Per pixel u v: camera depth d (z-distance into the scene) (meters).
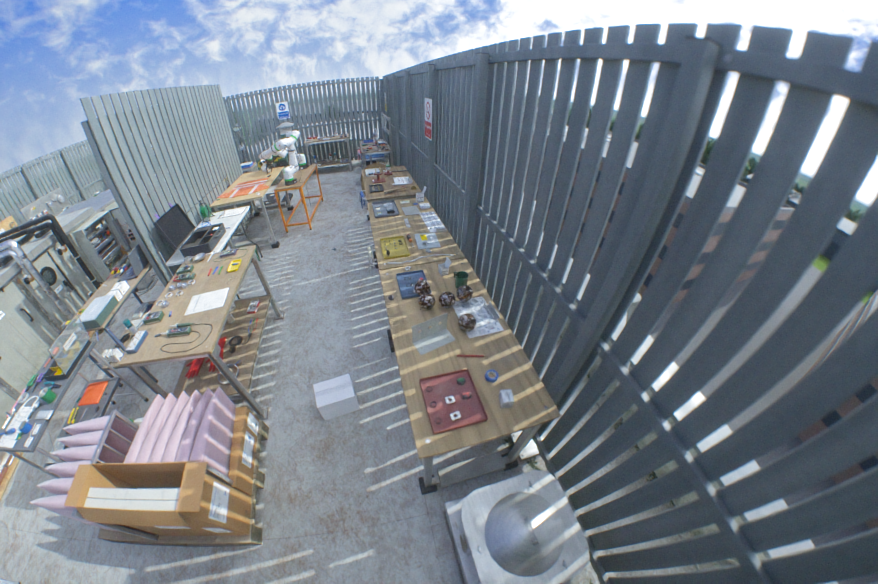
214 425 1.288
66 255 2.172
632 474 0.882
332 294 2.997
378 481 1.598
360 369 2.264
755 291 0.461
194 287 1.788
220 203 3.177
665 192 0.611
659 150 0.576
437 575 1.191
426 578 1.179
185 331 1.416
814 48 0.217
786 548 0.665
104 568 0.886
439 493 1.547
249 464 1.437
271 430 1.816
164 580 0.959
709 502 0.539
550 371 1.428
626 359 0.908
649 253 0.761
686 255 0.636
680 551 0.625
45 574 0.696
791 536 0.317
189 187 2.693
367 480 1.600
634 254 0.736
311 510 1.432
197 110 2.782
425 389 1.246
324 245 3.810
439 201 3.031
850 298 0.264
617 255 0.797
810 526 0.282
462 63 1.702
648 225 0.674
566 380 1.170
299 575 1.144
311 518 1.396
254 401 1.795
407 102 3.468
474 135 1.654
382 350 2.421
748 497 0.447
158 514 0.753
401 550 1.292
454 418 1.126
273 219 4.560
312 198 5.259
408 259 2.067
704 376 0.610
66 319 2.116
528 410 1.159
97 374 1.987
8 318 1.398
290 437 1.789
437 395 1.222
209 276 1.891
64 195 3.638
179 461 0.983
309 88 5.716
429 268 1.979
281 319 2.694
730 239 0.506
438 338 1.483
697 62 0.405
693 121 0.488
